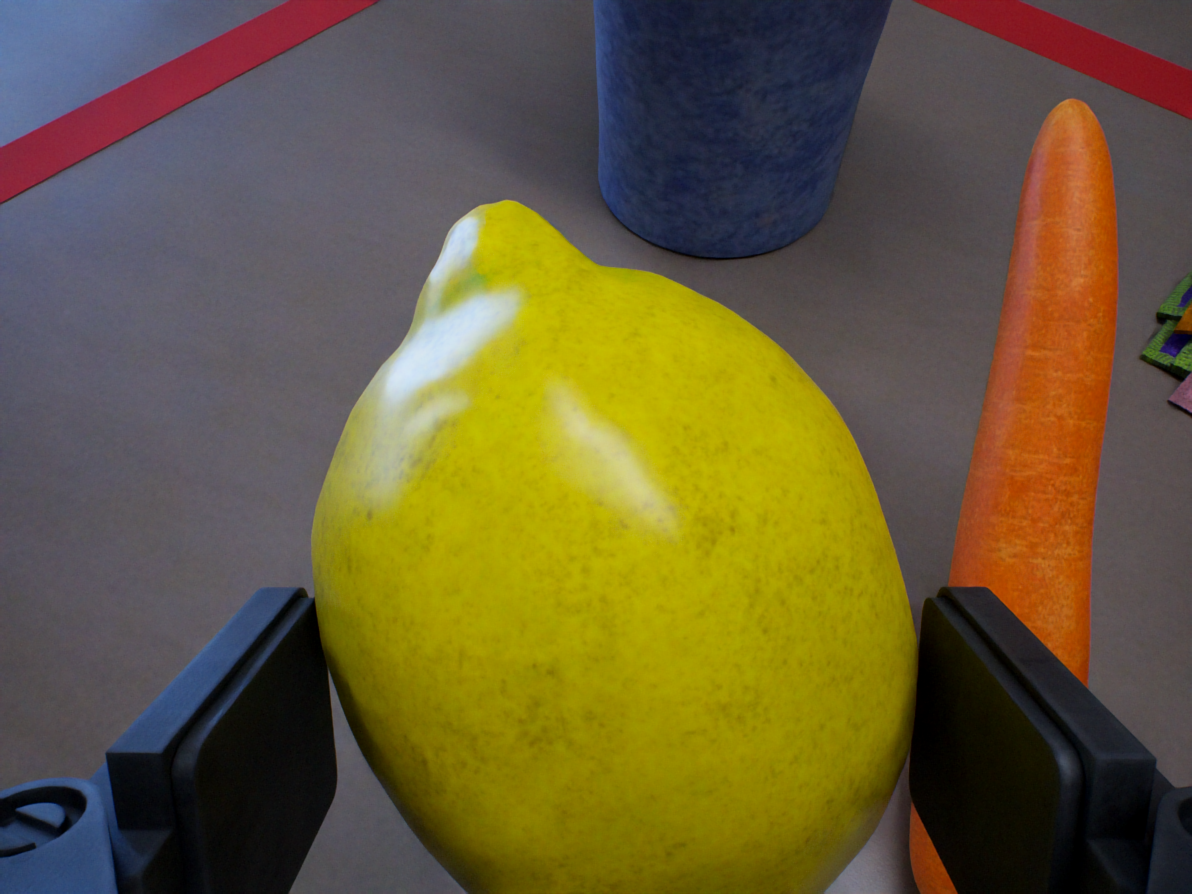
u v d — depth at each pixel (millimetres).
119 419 325
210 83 436
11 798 80
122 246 374
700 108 307
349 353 340
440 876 239
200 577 289
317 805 117
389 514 94
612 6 301
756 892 98
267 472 311
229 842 91
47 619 282
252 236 376
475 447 92
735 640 89
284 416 324
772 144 318
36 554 295
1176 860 69
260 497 306
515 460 90
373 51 449
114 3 477
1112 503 299
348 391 330
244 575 289
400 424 99
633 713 88
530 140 408
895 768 107
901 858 240
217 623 280
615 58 317
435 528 91
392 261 367
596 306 101
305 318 350
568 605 87
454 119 418
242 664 99
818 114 315
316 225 379
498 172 396
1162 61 433
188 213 385
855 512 101
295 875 109
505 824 93
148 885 79
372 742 102
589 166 398
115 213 386
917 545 291
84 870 70
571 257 108
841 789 98
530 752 90
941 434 315
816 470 98
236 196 390
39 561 293
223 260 369
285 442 318
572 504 88
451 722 92
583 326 98
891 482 305
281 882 104
